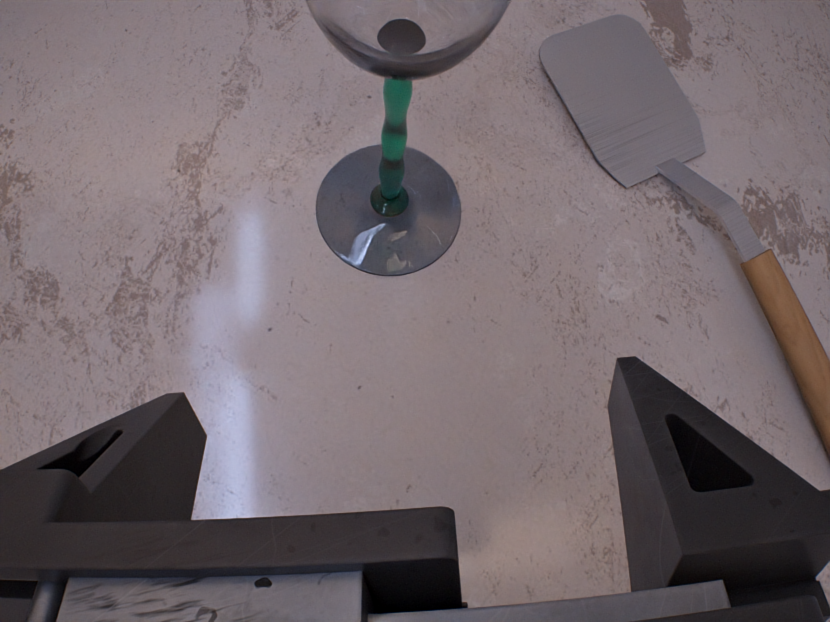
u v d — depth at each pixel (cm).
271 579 7.8
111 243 31.8
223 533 8.0
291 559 7.7
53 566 7.8
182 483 12.9
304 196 33.4
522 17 38.0
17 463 10.5
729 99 37.6
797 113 37.8
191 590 7.7
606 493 30.1
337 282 32.1
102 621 7.5
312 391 30.5
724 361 32.6
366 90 35.5
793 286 34.2
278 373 30.6
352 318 31.7
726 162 36.2
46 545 8.0
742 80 38.1
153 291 31.3
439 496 29.5
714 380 32.2
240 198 33.1
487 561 28.8
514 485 29.9
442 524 7.9
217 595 7.7
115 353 30.2
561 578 28.9
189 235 32.3
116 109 34.1
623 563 29.2
